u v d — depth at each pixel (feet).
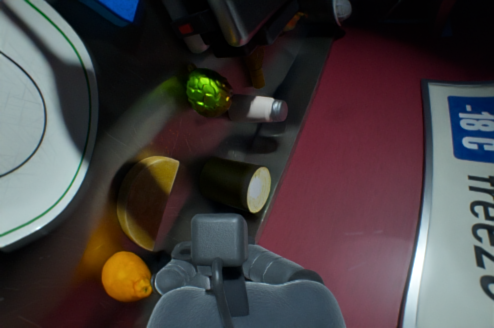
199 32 0.911
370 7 2.708
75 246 0.749
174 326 0.297
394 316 0.941
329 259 1.258
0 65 0.523
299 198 1.545
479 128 1.266
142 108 0.982
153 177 0.994
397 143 1.499
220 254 0.238
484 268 0.899
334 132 1.740
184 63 1.143
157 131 1.081
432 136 1.356
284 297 0.347
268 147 1.767
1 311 0.619
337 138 1.701
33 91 0.571
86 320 0.807
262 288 0.362
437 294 0.901
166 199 1.067
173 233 1.259
